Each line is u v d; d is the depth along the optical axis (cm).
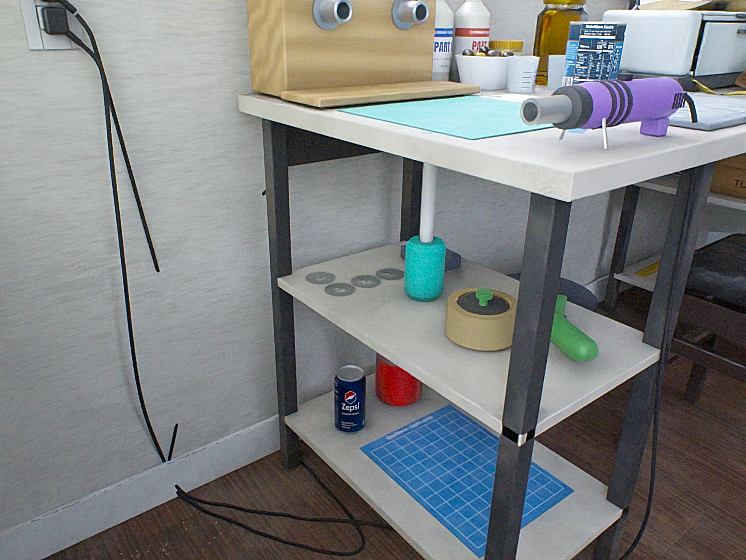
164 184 95.7
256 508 114.3
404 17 94.4
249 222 107.6
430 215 93.5
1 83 77.9
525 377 64.4
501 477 71.4
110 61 85.0
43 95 81.2
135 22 85.3
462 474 103.5
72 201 88.0
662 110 63.8
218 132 98.4
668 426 139.1
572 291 143.2
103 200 90.7
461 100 90.9
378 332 88.2
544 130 69.4
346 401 109.7
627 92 59.5
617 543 101.1
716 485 121.7
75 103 84.0
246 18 95.1
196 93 94.1
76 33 80.8
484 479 102.5
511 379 66.2
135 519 111.3
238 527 110.0
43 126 82.5
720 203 157.4
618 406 146.0
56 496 101.8
